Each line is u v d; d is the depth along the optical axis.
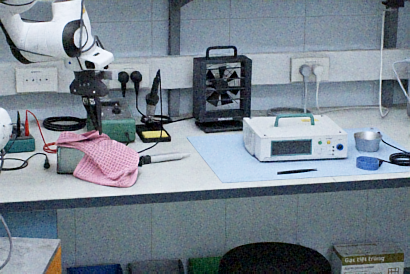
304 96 3.682
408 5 3.813
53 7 2.912
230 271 3.317
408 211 4.024
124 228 3.793
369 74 3.761
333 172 3.147
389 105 3.842
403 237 4.048
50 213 2.971
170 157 3.221
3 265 2.516
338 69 3.731
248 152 3.314
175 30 3.600
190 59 3.606
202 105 3.493
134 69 3.547
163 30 3.642
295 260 3.392
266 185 3.042
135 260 3.833
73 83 3.024
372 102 3.878
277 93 3.790
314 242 3.971
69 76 3.530
